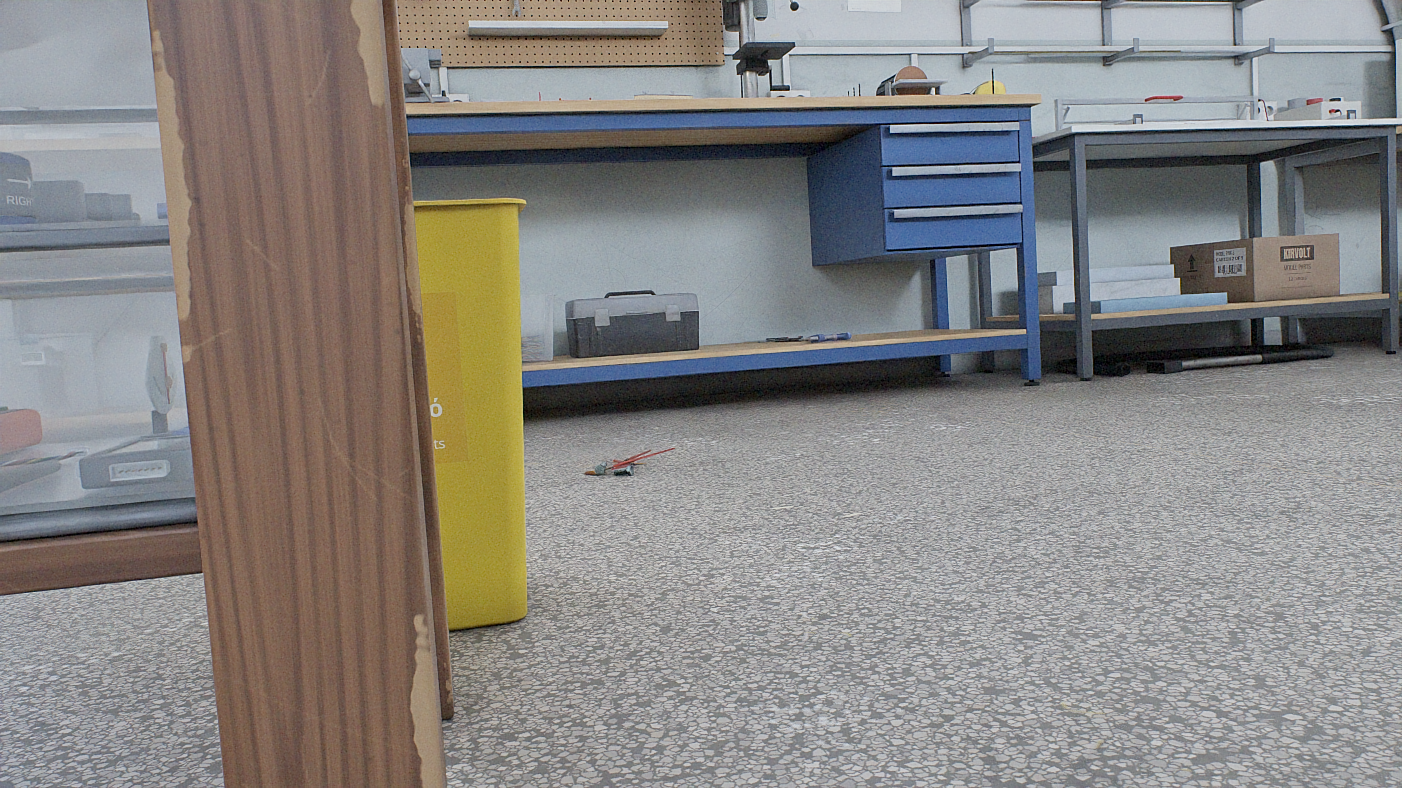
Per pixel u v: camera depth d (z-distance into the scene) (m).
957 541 1.276
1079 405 2.657
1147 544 1.202
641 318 3.229
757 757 0.700
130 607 1.210
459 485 1.017
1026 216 3.240
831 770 0.673
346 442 0.346
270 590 0.343
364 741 0.353
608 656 0.927
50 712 0.875
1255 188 4.142
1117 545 1.206
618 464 2.033
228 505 0.338
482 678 0.891
